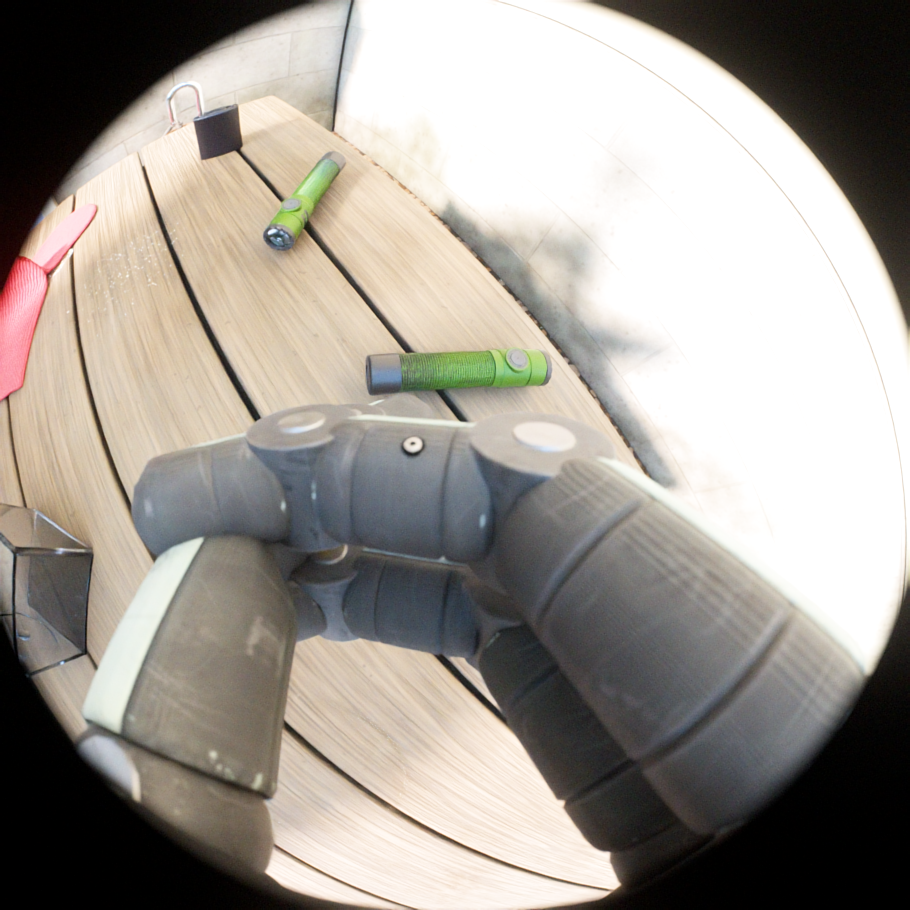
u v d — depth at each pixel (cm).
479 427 5.4
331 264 22.2
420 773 16.2
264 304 20.2
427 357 19.2
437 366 19.2
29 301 12.8
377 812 14.6
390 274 23.2
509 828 16.1
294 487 5.2
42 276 13.1
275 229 18.8
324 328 21.0
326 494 5.0
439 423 5.7
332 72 67.4
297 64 56.1
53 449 13.5
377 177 25.5
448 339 23.2
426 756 16.6
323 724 15.7
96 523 14.1
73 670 10.5
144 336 17.2
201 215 20.1
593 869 15.6
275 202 22.2
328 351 20.7
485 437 5.1
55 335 14.4
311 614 6.4
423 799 15.6
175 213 19.4
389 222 24.4
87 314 15.7
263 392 19.1
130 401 16.3
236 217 20.9
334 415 6.1
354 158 25.5
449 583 6.5
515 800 16.9
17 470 11.9
